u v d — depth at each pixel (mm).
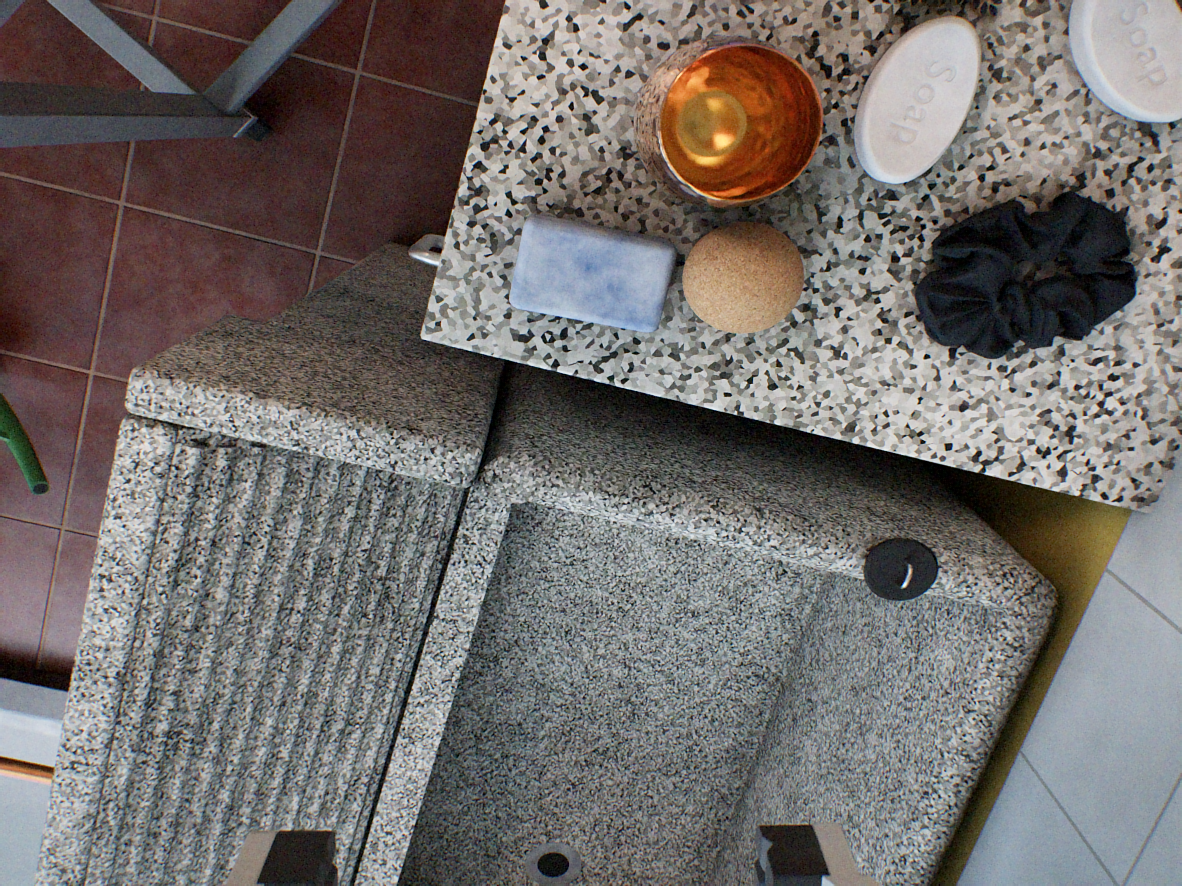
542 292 624
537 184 644
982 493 964
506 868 1243
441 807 1219
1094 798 690
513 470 730
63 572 1663
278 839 204
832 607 1098
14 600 1675
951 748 804
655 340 673
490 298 663
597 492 733
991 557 776
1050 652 796
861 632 1011
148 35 1446
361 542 852
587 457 760
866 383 684
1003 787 792
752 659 1174
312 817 939
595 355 675
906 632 919
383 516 859
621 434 843
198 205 1510
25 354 1565
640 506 737
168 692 794
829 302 668
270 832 207
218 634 800
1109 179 651
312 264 1536
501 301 664
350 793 963
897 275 664
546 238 615
